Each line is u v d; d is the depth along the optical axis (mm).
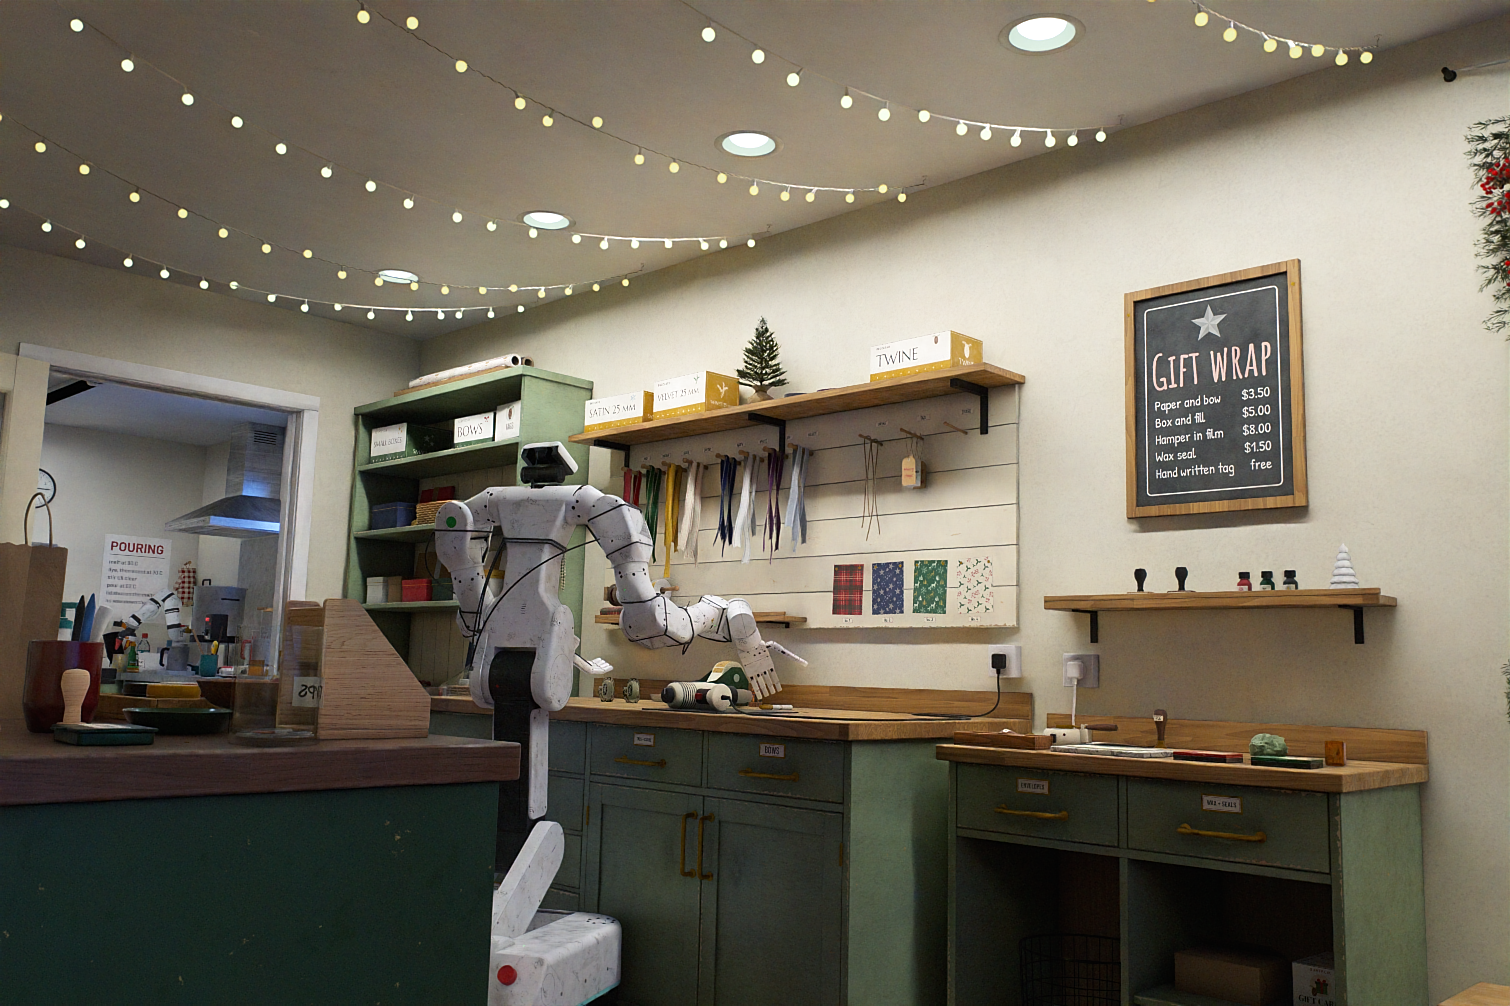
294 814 1200
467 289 4893
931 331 3686
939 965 2976
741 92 3169
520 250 4418
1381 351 2805
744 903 2986
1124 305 3236
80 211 4147
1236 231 3072
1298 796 2367
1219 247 3097
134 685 1677
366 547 5338
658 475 4363
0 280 4477
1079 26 2798
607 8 2783
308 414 5258
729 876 3030
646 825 3253
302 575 5186
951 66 3005
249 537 8023
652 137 3451
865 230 3909
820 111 3264
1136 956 2587
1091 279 3336
